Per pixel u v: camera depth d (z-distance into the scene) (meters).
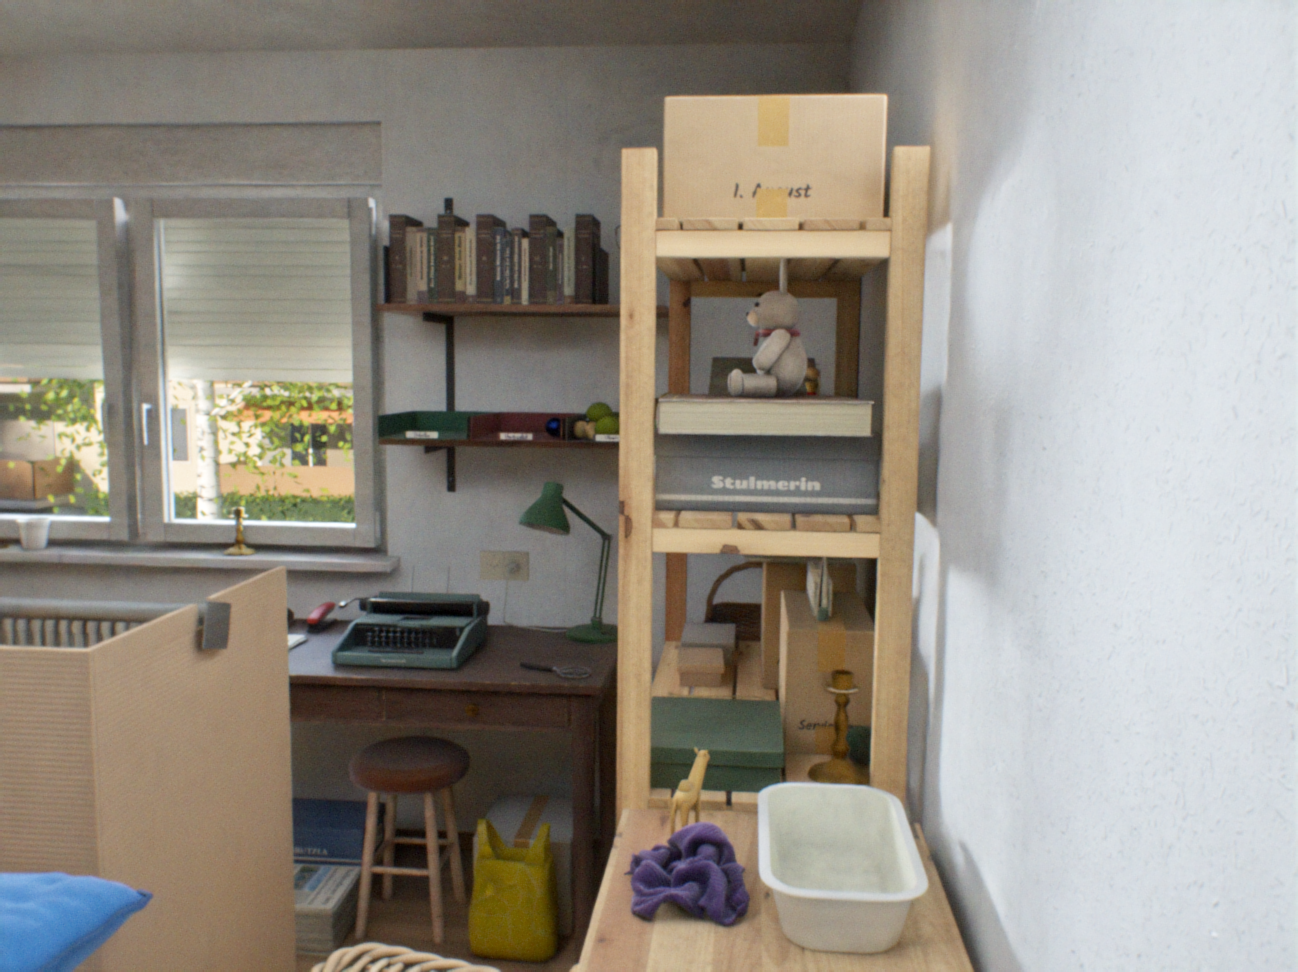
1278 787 0.521
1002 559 1.093
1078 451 0.849
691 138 1.486
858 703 1.692
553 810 3.048
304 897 2.799
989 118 1.198
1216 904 0.586
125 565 3.379
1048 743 0.915
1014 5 1.092
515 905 2.725
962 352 1.323
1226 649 0.581
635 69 3.076
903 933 1.172
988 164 1.198
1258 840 0.540
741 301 3.119
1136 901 0.704
